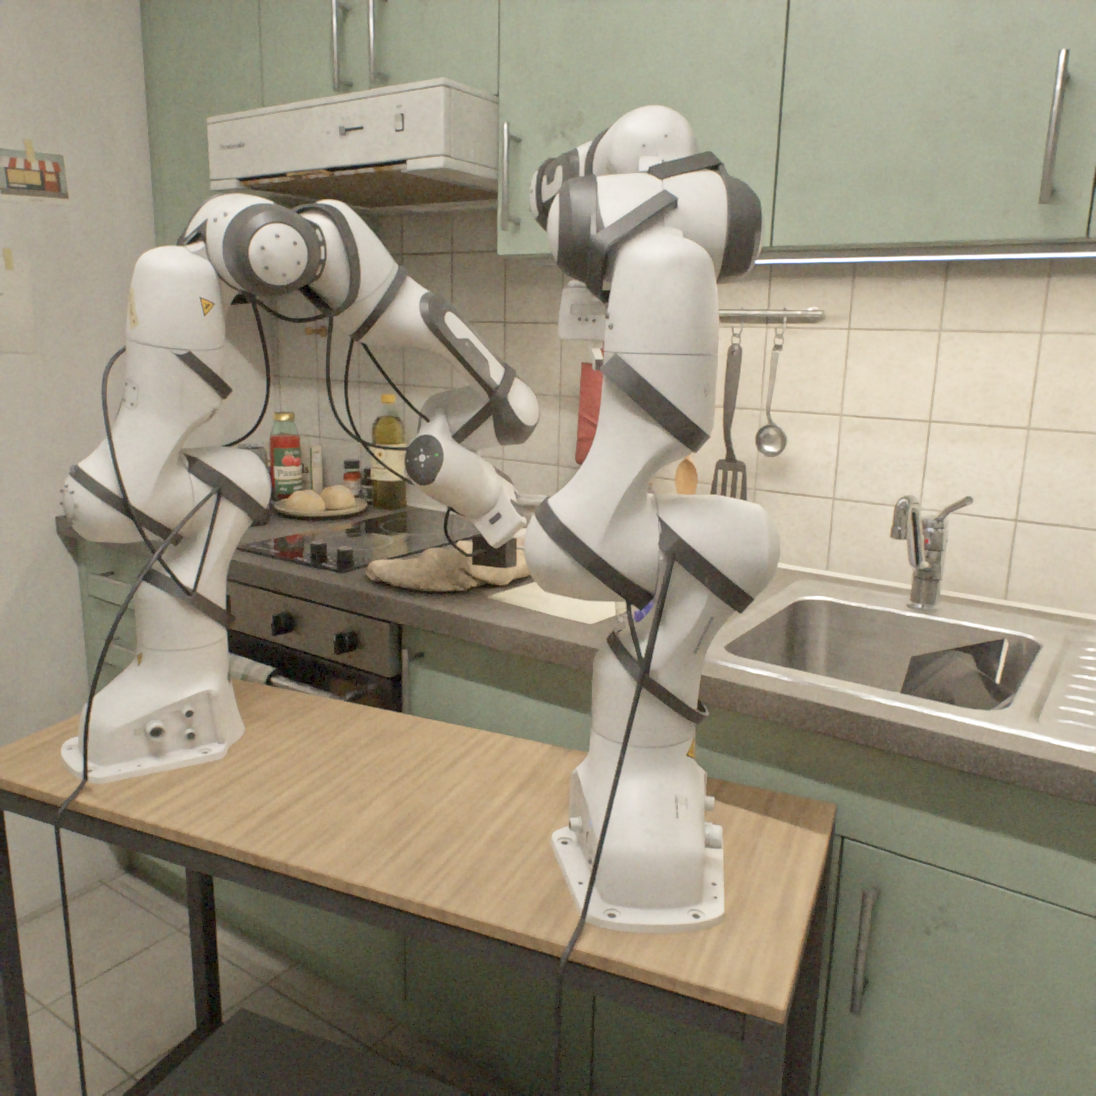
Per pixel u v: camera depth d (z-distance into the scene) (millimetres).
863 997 1181
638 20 1395
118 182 2059
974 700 1280
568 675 1363
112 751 1139
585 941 851
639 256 847
